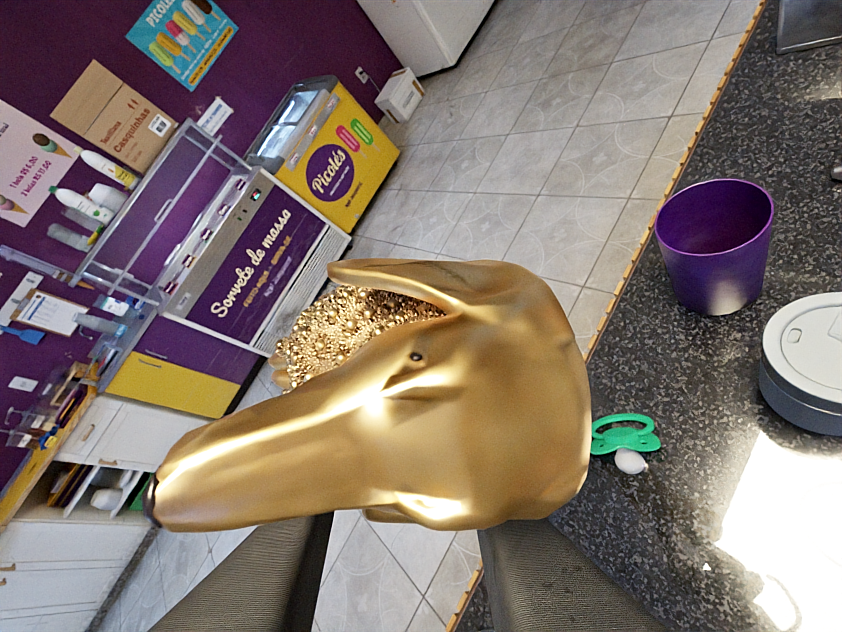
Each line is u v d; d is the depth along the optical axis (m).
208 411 2.693
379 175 2.929
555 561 0.083
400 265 0.090
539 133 2.162
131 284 2.654
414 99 3.318
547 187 1.928
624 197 1.622
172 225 2.719
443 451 0.056
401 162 3.059
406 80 3.211
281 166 2.441
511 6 3.126
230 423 0.059
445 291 0.076
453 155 2.622
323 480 0.058
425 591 1.378
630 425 0.403
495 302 0.070
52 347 2.470
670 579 0.330
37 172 2.216
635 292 0.464
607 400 0.428
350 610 1.526
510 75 2.642
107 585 2.581
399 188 2.884
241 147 2.872
